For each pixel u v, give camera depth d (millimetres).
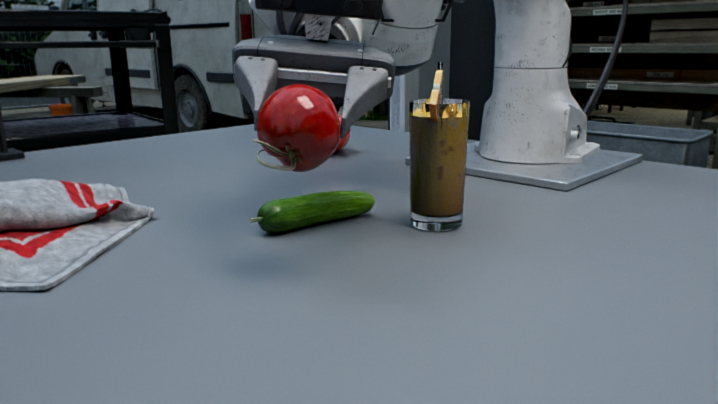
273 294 472
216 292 477
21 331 415
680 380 347
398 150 1098
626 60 4132
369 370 361
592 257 546
